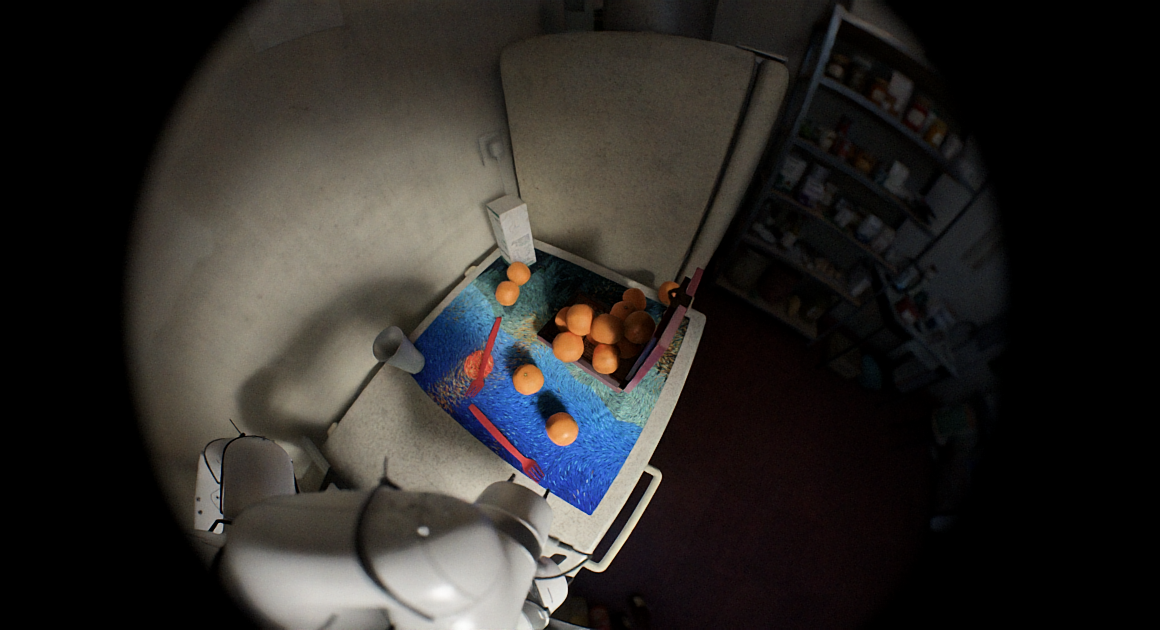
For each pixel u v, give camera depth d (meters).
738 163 0.313
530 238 0.565
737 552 0.693
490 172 0.601
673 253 0.554
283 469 0.110
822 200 0.852
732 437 1.071
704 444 1.071
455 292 0.594
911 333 0.538
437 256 0.592
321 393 0.392
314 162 0.227
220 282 0.146
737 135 0.288
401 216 0.443
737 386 1.237
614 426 0.407
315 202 0.263
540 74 0.358
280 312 0.266
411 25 0.200
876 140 0.468
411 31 0.209
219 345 0.157
